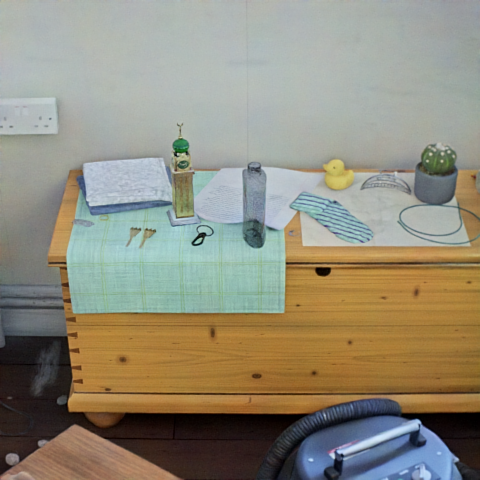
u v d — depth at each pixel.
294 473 2.106
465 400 2.488
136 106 2.557
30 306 2.923
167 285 2.320
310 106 2.522
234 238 2.331
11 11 2.433
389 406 2.184
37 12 2.431
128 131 2.599
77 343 2.480
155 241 2.336
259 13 2.393
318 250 2.280
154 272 2.304
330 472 2.038
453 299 2.331
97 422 2.623
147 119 2.576
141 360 2.497
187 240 2.334
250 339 2.437
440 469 2.045
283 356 2.460
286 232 2.343
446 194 2.388
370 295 2.341
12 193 2.728
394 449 2.100
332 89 2.491
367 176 2.526
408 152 2.574
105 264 2.306
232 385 2.523
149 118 2.574
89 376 2.538
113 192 2.438
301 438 2.152
